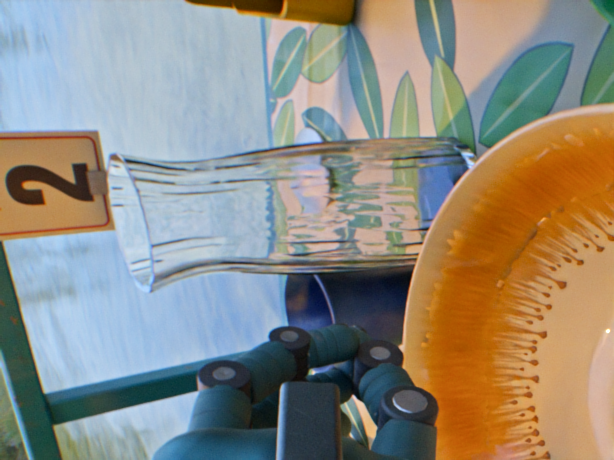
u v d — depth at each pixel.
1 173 0.435
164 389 1.098
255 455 0.170
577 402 0.396
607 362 0.372
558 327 0.380
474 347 0.388
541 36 0.362
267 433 0.178
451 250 0.344
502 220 0.329
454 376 0.395
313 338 0.265
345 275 0.442
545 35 0.360
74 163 0.461
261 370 0.243
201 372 0.232
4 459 25.329
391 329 0.464
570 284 0.360
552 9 0.352
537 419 0.407
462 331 0.382
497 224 0.331
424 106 0.451
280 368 0.251
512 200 0.316
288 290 0.469
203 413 0.218
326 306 0.493
